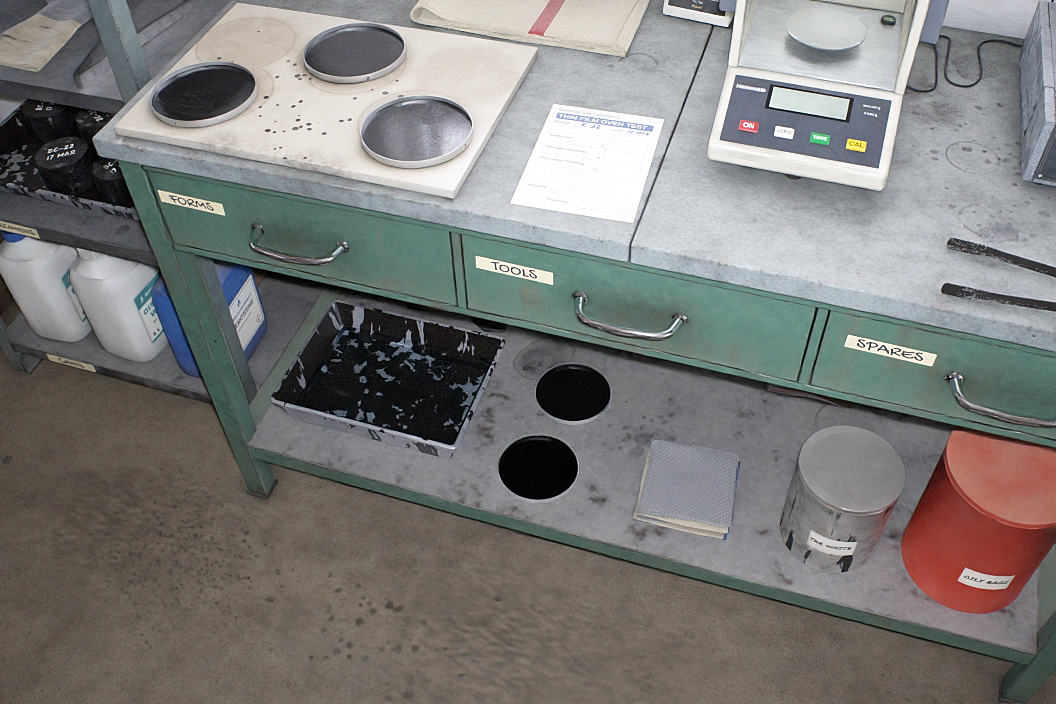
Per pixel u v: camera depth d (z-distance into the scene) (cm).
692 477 170.6
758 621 174.9
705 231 115.9
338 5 152.2
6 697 168.0
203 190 135.2
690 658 170.7
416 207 121.3
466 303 135.0
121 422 207.7
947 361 115.3
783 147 117.6
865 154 115.7
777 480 174.2
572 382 189.8
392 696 167.4
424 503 176.5
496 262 124.6
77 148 180.3
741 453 178.2
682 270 115.0
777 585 160.7
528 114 131.9
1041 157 116.3
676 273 118.4
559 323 131.9
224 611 178.4
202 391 199.7
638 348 130.5
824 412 183.8
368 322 196.1
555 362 193.4
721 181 121.8
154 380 202.0
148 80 144.6
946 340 113.1
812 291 111.1
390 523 190.1
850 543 155.2
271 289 218.6
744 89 120.7
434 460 178.7
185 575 183.4
